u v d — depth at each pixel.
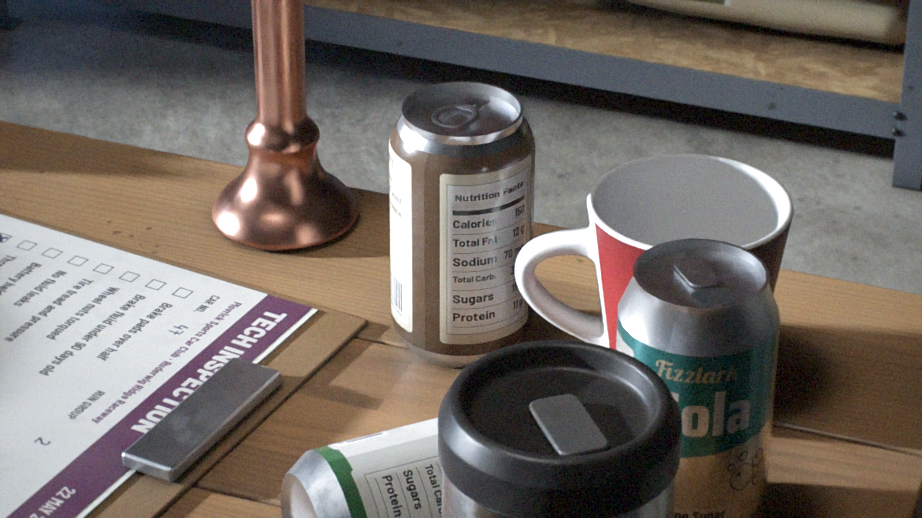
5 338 1.195
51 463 1.107
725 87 3.305
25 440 1.123
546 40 3.383
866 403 1.156
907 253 3.137
